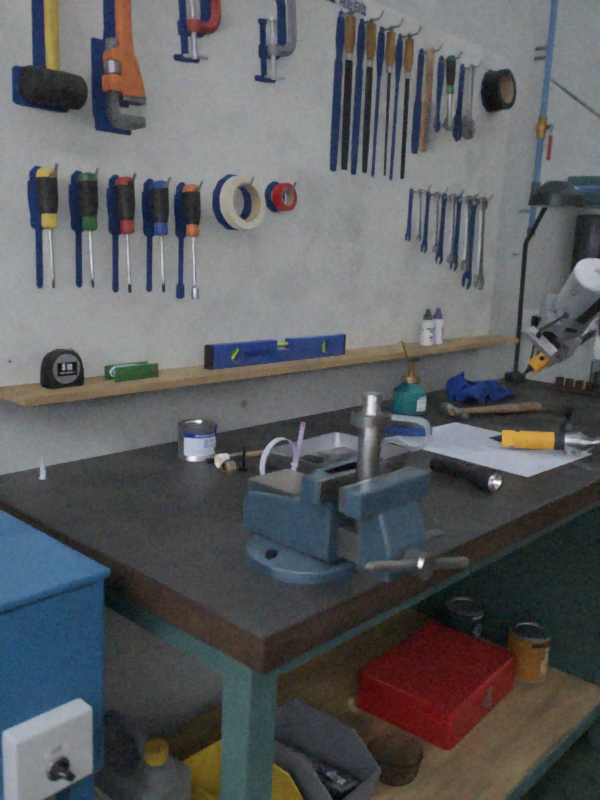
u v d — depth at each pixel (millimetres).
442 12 2172
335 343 1944
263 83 1708
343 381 2124
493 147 2450
